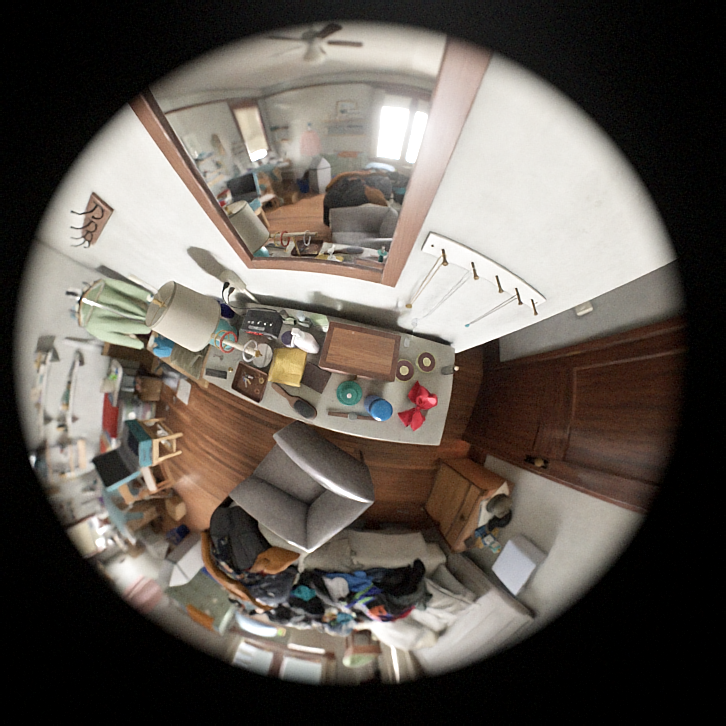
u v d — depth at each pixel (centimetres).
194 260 37.4
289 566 43.8
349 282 44.7
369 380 60.1
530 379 79.8
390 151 9.2
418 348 63.2
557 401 49.0
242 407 134.9
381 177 13.2
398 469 124.3
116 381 61.1
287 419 134.6
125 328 55.2
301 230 26.0
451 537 56.0
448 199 14.0
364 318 67.8
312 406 56.4
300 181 14.9
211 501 100.0
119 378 64.3
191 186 10.6
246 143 7.3
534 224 9.7
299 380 57.7
